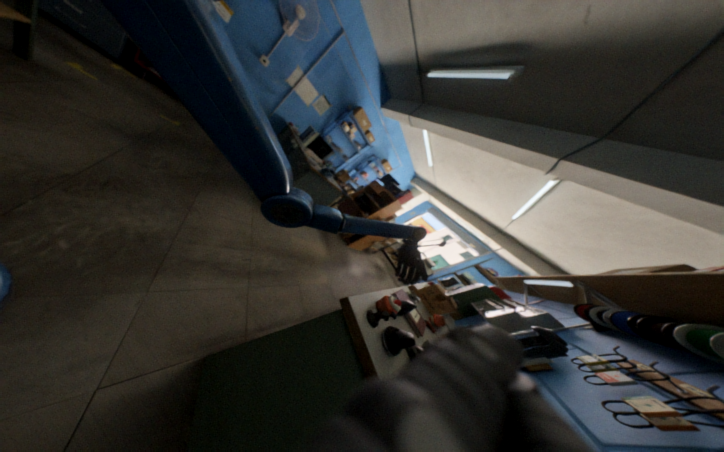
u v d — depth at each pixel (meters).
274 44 1.962
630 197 1.012
